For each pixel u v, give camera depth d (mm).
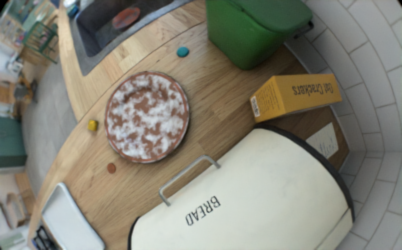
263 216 144
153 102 296
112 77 306
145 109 295
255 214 149
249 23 167
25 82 955
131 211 281
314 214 121
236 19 181
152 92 298
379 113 146
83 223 251
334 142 298
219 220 163
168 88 289
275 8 142
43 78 1242
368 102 171
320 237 109
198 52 313
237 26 194
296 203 135
